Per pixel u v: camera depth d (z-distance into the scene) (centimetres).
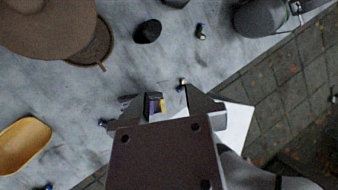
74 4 12.2
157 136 11.3
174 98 40.5
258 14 33.3
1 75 28.5
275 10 31.8
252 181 44.8
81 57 31.4
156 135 11.3
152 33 24.9
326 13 171.0
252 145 174.2
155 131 11.5
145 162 10.3
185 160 9.8
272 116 175.7
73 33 12.7
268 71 160.4
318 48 177.9
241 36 43.3
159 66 37.5
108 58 33.6
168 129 11.4
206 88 43.0
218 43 41.4
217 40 41.1
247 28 36.5
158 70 37.6
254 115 166.3
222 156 53.0
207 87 43.0
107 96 35.1
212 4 38.7
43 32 11.8
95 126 35.5
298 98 183.8
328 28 176.6
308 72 180.4
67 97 32.6
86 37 13.3
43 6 10.3
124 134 11.9
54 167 34.4
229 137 72.3
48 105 31.7
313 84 187.5
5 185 32.1
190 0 33.2
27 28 11.4
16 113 30.3
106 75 34.1
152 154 10.5
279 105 175.7
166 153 10.4
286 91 174.9
